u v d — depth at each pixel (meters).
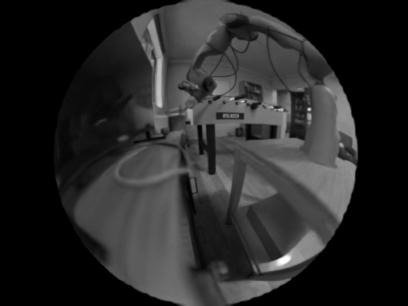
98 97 0.071
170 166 0.166
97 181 0.099
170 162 0.182
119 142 0.171
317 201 0.051
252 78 2.594
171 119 2.578
